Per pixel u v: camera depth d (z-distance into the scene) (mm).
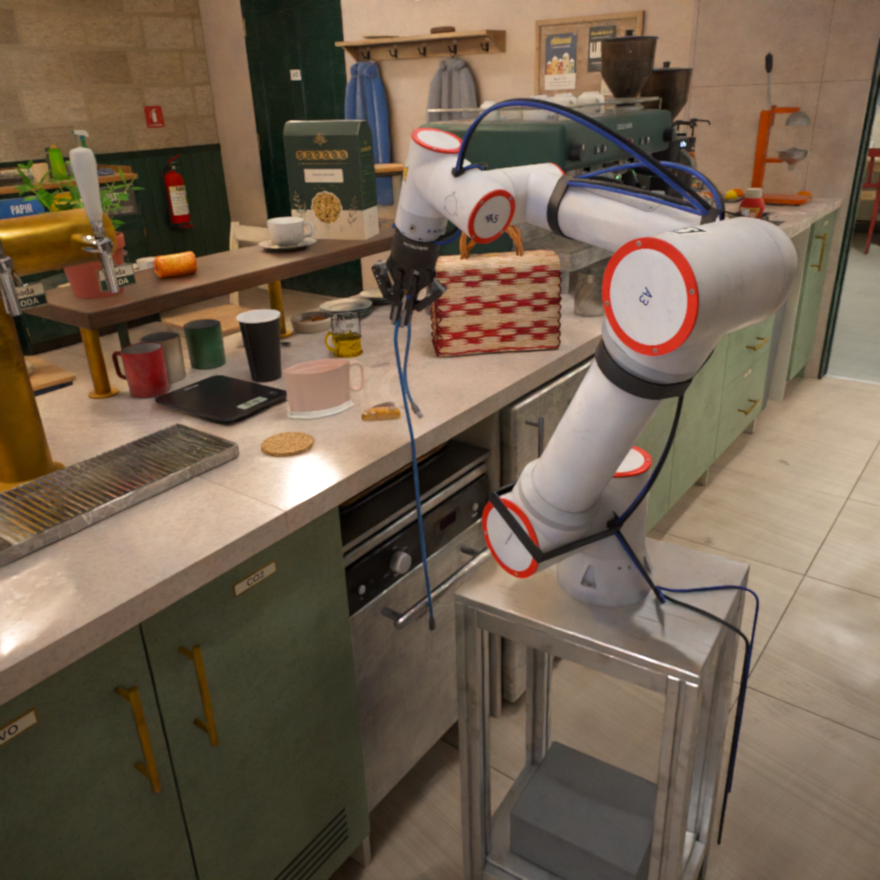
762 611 2317
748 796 1730
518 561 1063
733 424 3091
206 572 1046
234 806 1213
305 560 1219
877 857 1592
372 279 5677
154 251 5907
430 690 1686
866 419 3556
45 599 963
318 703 1327
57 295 1559
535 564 1033
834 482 3025
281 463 1289
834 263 3807
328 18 5115
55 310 1496
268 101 5696
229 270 1725
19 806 914
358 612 1415
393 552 1453
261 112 5770
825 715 1939
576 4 4123
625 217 966
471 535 1681
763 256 773
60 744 939
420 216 1148
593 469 938
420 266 1205
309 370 1485
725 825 1666
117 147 5509
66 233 1194
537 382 1678
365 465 1271
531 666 1544
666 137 2523
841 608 2318
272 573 1164
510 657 1893
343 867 1607
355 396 1559
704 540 2679
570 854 1368
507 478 1698
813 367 4033
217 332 1727
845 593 2383
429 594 1471
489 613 1191
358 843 1528
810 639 2196
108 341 5133
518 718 1960
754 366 3152
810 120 3662
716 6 3735
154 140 5718
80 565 1030
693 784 1434
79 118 5260
